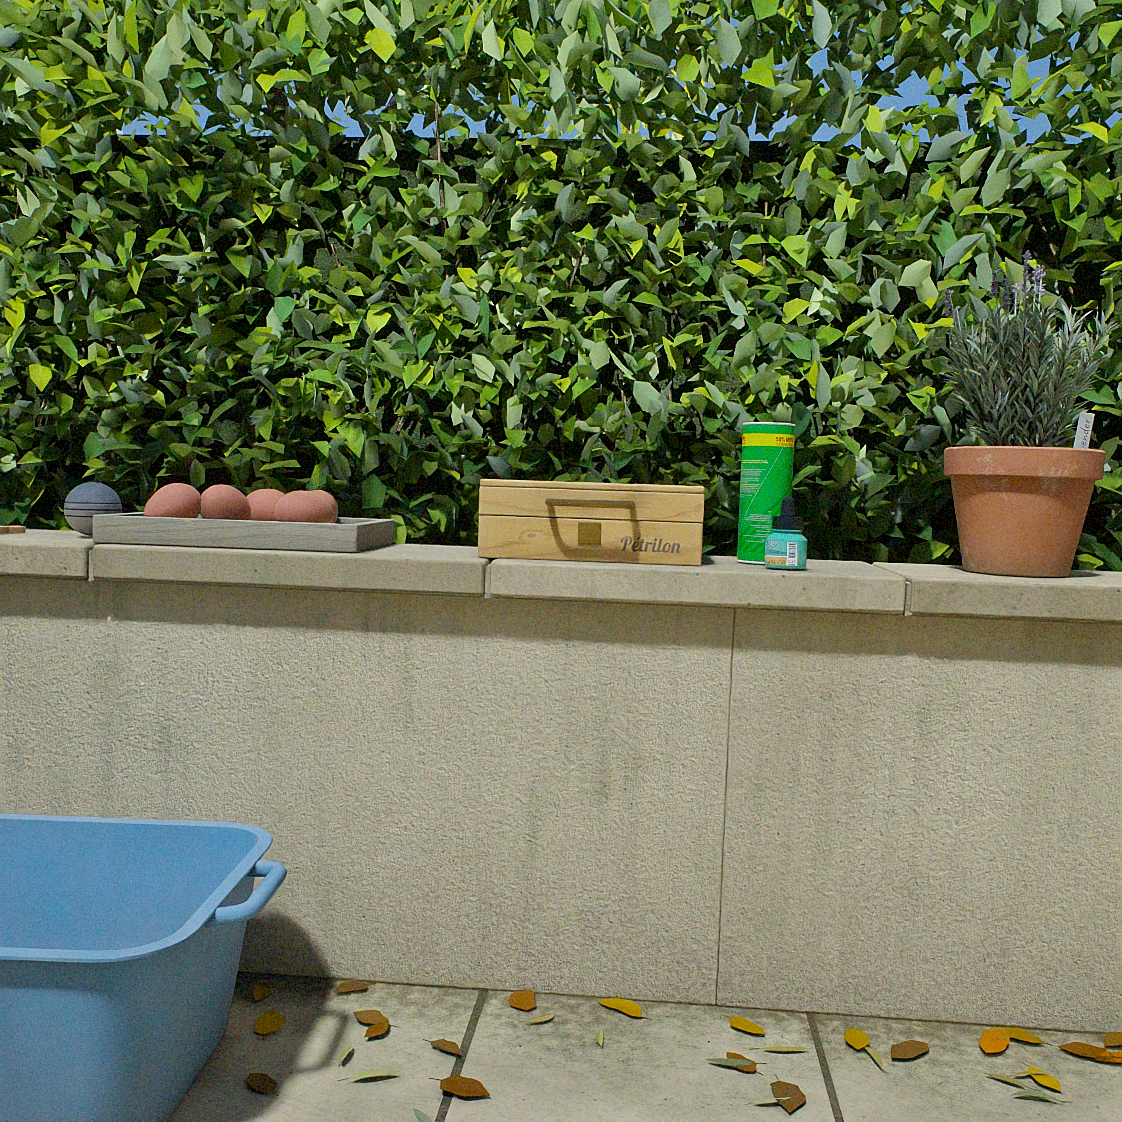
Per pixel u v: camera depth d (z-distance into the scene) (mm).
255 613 1388
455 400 1804
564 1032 1296
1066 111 1614
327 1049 1245
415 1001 1367
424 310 1829
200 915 1059
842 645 1332
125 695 1410
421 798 1388
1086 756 1318
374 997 1374
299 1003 1352
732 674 1346
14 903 1322
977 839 1335
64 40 1695
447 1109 1138
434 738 1381
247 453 1837
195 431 1844
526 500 1354
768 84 1660
